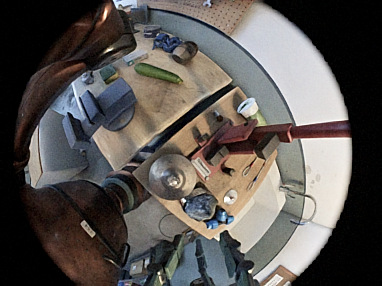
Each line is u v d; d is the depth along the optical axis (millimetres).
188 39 322
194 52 272
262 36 102
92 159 1015
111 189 463
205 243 1027
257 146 149
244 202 363
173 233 1179
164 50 310
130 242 1050
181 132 321
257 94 334
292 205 453
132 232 1073
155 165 239
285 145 353
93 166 1016
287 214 531
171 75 283
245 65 269
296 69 98
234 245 71
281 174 477
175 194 241
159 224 1143
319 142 143
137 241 1074
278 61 140
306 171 262
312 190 227
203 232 327
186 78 330
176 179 218
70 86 861
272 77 213
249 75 294
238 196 356
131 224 1080
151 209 1143
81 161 873
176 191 240
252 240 486
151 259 847
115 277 70
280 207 493
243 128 222
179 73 326
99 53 59
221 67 369
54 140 455
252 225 610
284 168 429
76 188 180
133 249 1046
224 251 76
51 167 364
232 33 171
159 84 311
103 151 273
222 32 192
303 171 285
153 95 307
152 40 306
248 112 306
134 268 740
